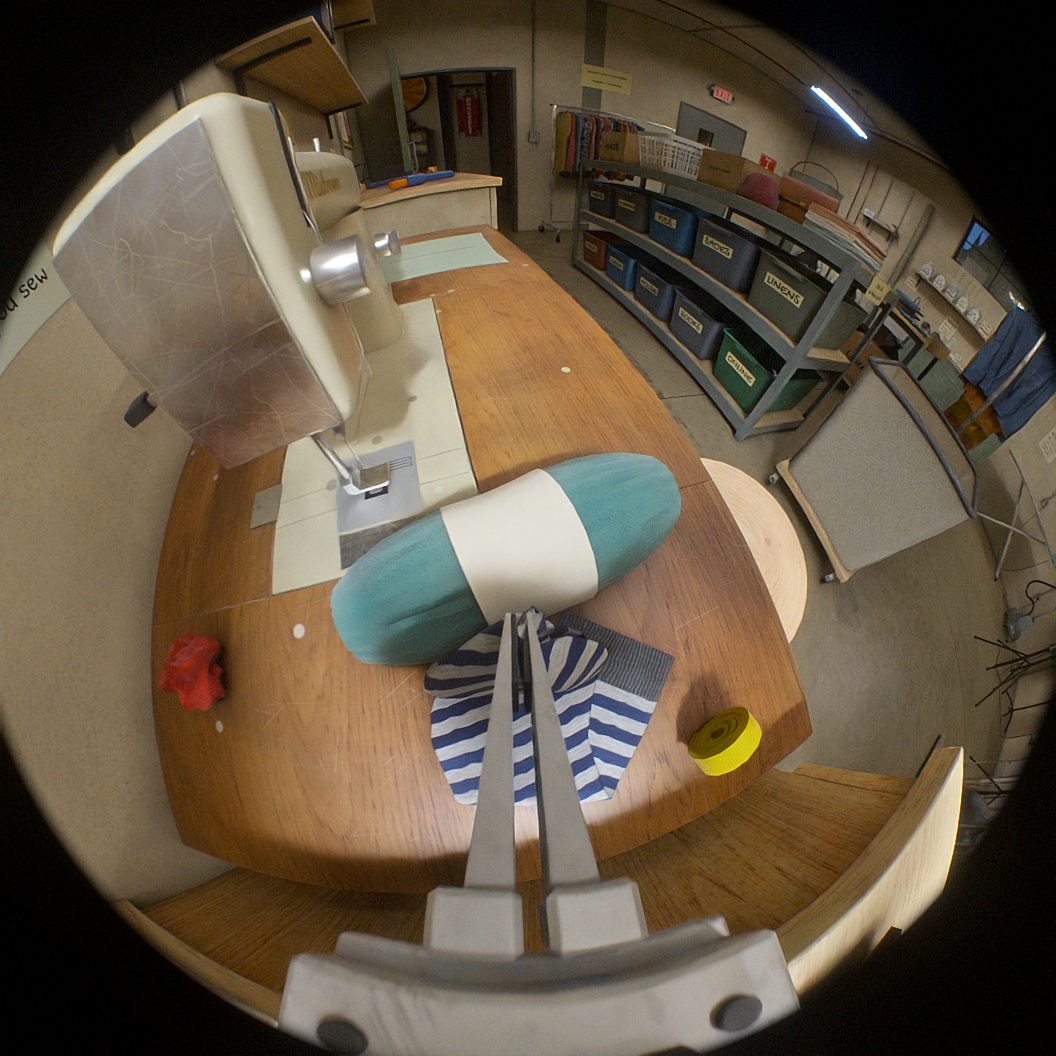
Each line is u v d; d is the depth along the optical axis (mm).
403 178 531
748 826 128
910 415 416
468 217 633
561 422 267
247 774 134
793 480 997
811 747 658
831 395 1516
